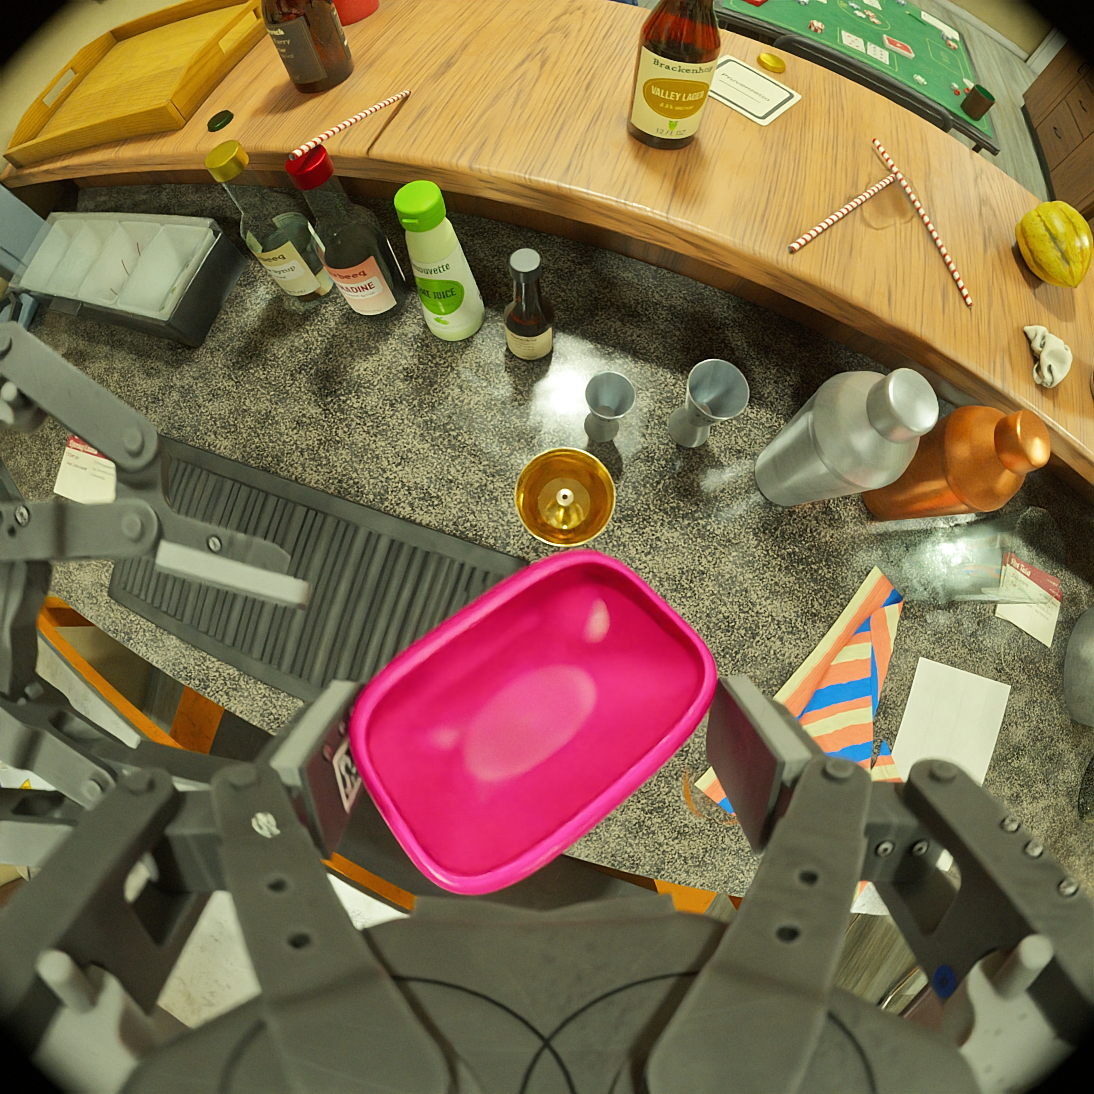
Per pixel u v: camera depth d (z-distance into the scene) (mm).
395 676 102
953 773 65
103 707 524
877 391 292
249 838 59
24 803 84
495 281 523
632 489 501
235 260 507
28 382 80
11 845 69
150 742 110
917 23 854
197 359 520
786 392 510
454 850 96
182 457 500
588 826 96
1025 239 331
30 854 72
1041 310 359
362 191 532
